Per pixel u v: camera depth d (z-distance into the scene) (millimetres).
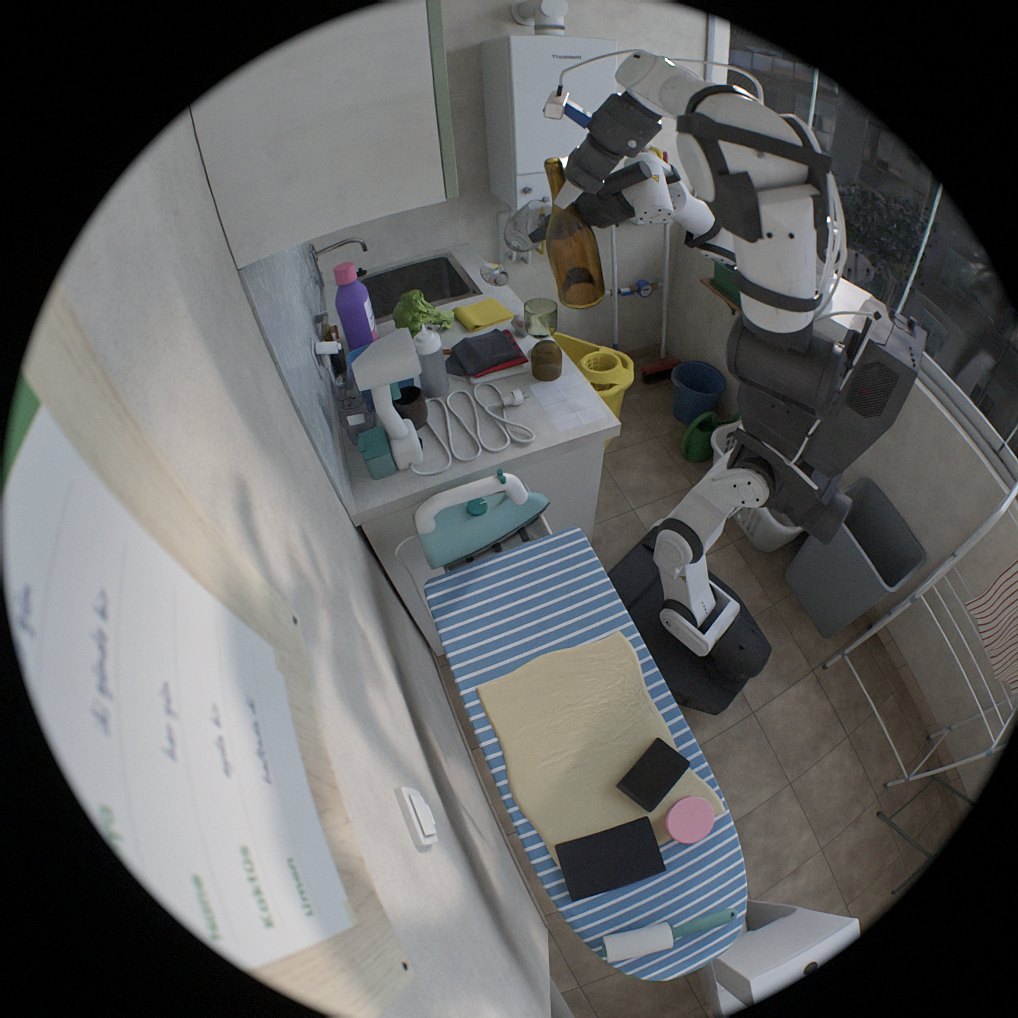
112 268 173
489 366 1164
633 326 2442
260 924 123
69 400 126
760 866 1161
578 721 725
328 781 298
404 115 411
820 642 1630
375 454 943
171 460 247
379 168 460
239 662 244
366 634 715
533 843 610
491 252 1806
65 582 108
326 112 366
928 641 1319
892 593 1498
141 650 148
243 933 108
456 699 1595
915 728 1342
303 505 593
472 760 1405
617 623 822
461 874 565
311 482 684
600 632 814
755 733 1457
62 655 94
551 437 1050
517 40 871
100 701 107
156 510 199
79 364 135
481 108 1256
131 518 170
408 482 991
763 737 1444
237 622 263
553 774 676
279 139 367
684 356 2461
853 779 1284
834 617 1529
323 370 1128
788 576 1771
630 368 1917
